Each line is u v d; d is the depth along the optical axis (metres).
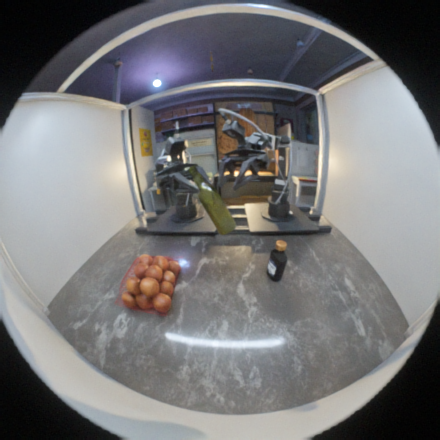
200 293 0.409
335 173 0.628
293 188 1.458
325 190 0.771
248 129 1.523
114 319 0.293
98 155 0.584
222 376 0.180
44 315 0.163
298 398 0.090
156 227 0.755
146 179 1.652
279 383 0.142
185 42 0.880
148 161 1.650
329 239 0.579
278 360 0.196
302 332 0.245
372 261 0.350
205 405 0.113
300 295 0.352
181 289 0.424
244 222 0.816
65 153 0.353
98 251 0.617
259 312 0.330
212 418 0.071
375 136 0.244
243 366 0.199
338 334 0.197
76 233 0.484
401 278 0.163
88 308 0.300
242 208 0.944
